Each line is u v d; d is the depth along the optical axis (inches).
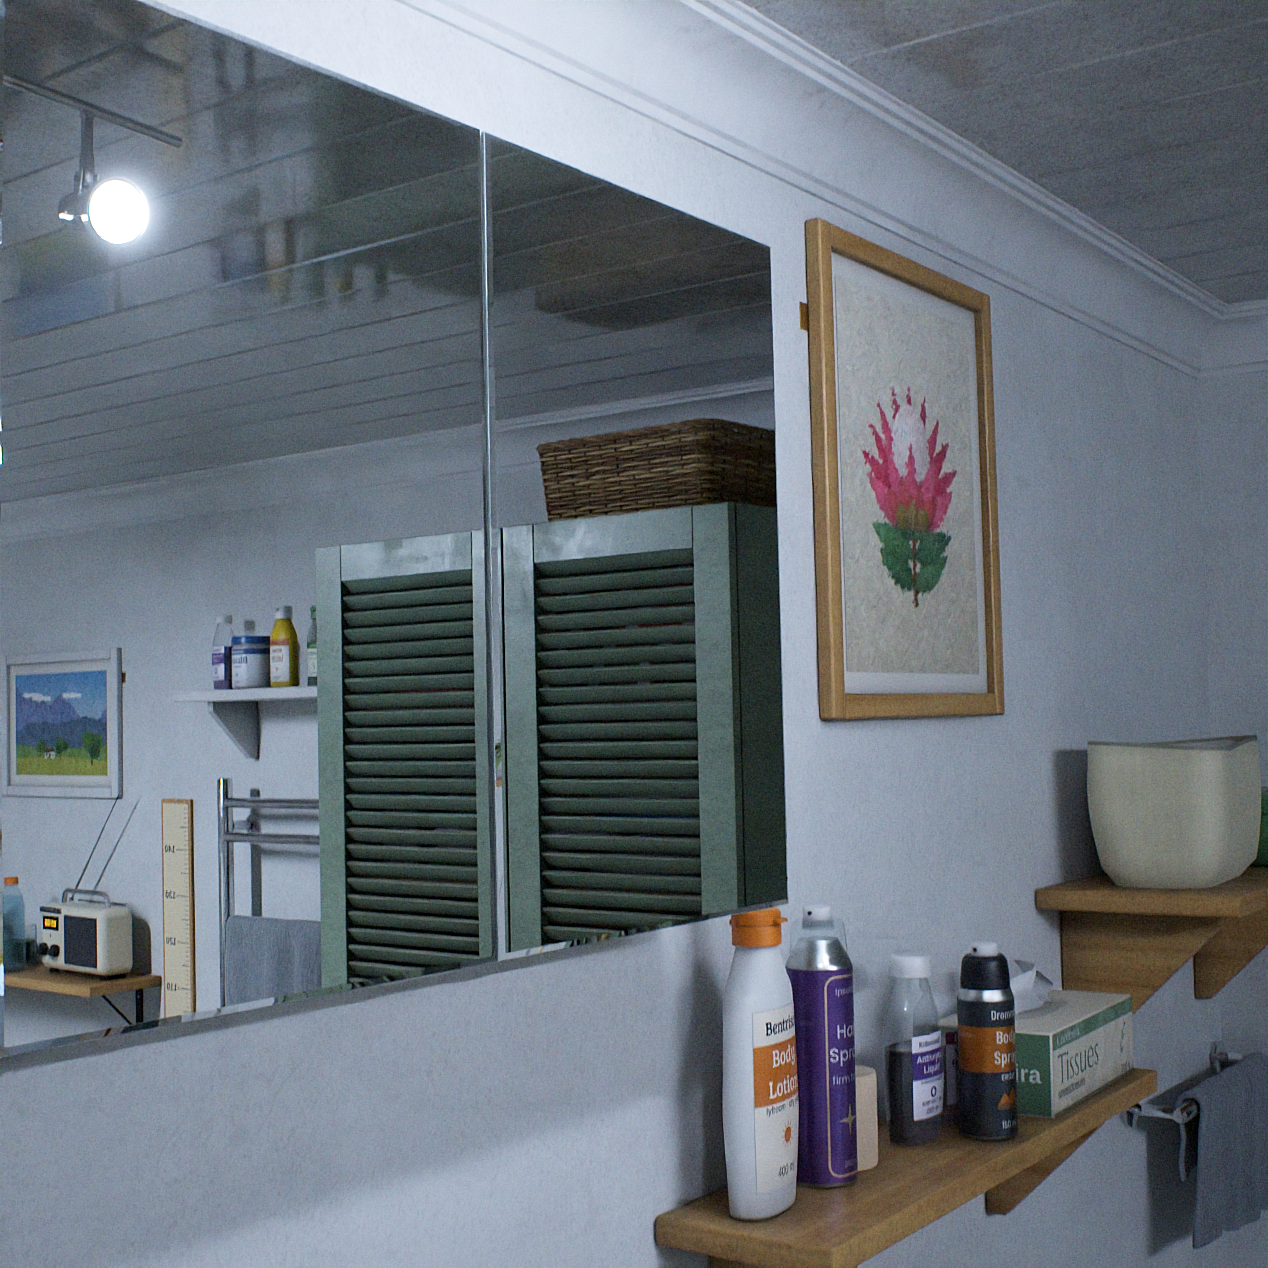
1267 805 77.69
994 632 67.58
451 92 43.36
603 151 48.65
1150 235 75.84
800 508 56.79
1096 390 80.12
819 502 57.20
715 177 53.49
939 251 66.23
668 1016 49.16
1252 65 55.61
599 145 48.51
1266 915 85.46
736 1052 47.21
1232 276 83.39
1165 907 67.67
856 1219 47.10
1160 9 50.93
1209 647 92.06
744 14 50.53
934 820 63.82
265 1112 36.69
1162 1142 82.78
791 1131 48.23
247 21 37.79
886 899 60.40
